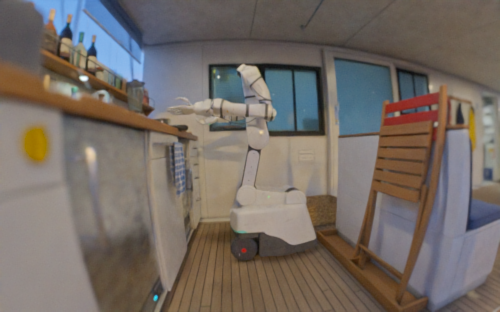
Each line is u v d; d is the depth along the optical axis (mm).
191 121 2249
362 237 1123
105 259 479
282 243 1357
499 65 1819
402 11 1394
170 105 2206
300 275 1187
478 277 698
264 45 2247
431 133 719
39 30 239
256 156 1505
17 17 186
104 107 461
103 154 522
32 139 243
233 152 2330
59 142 318
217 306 930
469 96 2676
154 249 863
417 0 1192
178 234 1216
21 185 223
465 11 1117
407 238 910
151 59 2124
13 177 208
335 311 839
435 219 737
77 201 396
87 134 444
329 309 859
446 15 1259
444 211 689
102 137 516
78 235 384
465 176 605
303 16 1725
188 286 1092
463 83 2635
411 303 700
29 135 236
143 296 668
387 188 934
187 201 1724
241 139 2326
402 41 1938
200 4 1495
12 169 207
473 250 661
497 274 731
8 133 198
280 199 1501
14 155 211
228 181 2354
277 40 2256
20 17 192
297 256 1430
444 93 657
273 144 2368
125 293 547
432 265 723
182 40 2110
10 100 196
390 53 2312
